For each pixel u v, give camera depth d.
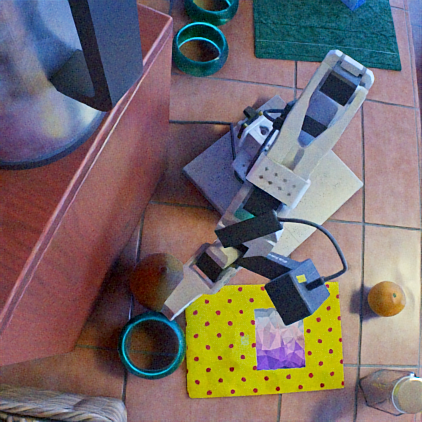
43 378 0.584
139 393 0.592
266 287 0.466
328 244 0.663
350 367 0.625
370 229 0.674
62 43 0.220
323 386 0.614
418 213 0.688
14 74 0.211
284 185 0.447
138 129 0.407
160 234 0.643
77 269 0.425
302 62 0.729
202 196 0.661
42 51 0.211
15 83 0.217
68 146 0.298
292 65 0.725
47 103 0.247
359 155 0.700
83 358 0.595
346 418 0.608
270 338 0.623
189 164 0.652
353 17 0.756
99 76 0.188
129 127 0.376
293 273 0.458
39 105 0.244
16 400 0.370
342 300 0.646
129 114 0.358
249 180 0.452
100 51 0.168
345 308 0.644
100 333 0.605
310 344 0.627
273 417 0.600
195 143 0.679
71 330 0.525
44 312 0.377
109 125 0.323
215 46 0.720
